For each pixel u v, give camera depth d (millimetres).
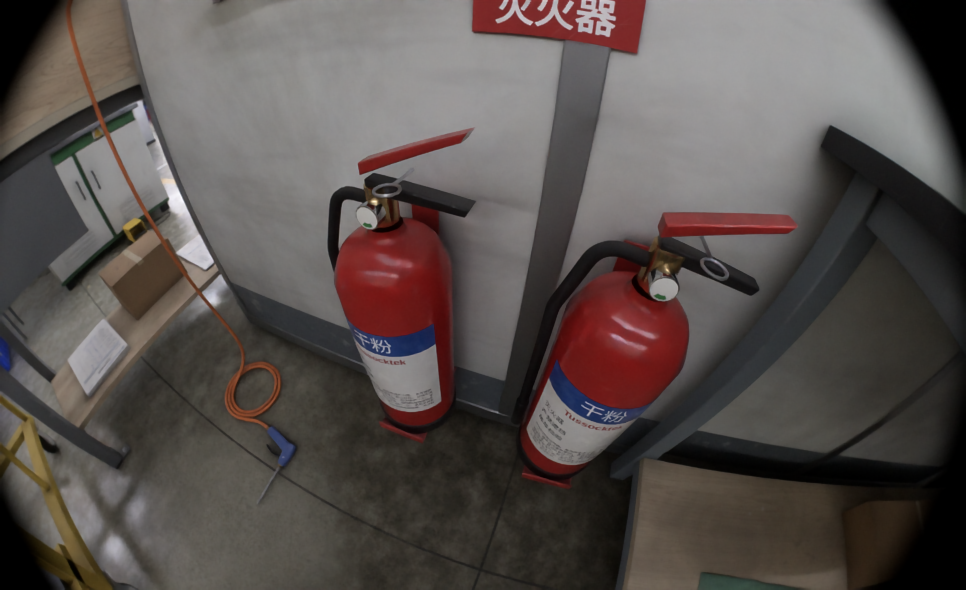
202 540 485
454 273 495
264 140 429
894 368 265
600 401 302
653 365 259
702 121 238
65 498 395
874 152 118
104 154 1049
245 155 464
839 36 114
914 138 113
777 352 287
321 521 584
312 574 494
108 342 633
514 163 345
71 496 410
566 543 575
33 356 435
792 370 373
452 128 338
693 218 217
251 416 740
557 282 436
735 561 370
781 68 167
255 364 860
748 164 242
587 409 321
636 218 336
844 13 96
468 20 248
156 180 1474
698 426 432
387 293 320
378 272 315
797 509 408
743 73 189
